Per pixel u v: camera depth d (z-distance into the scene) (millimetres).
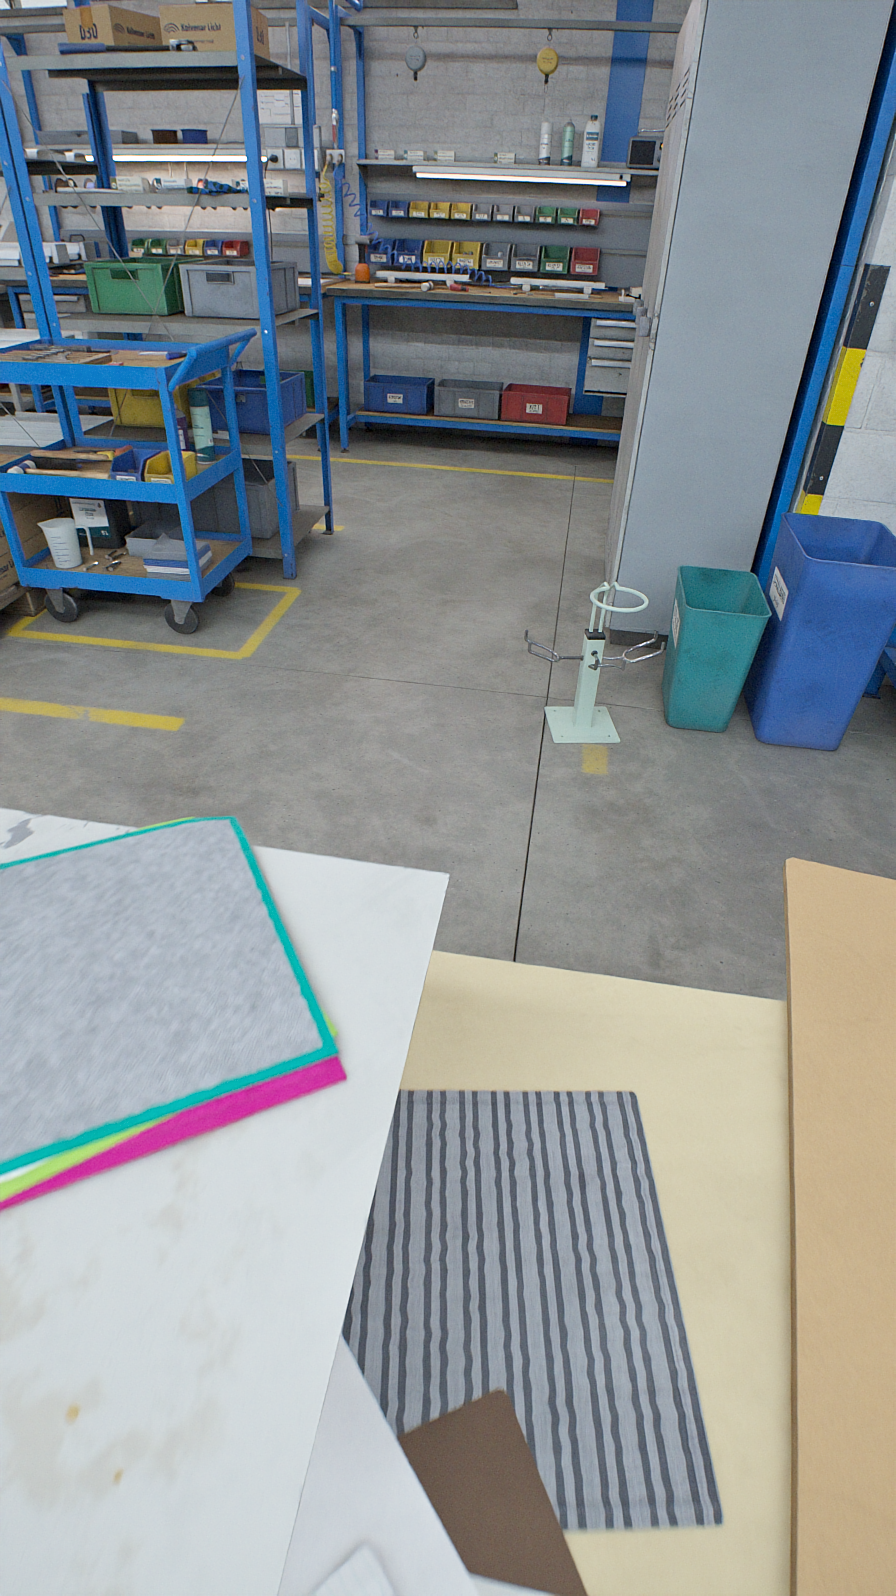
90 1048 384
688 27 2066
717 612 2125
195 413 2591
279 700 2445
